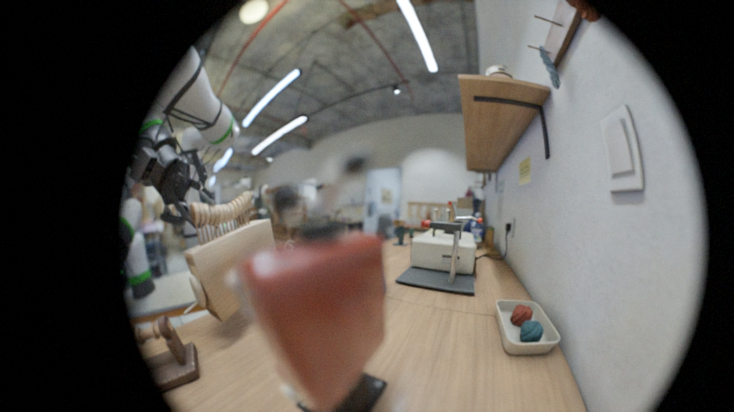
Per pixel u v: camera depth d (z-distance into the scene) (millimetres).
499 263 718
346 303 84
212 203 130
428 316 334
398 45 1189
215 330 133
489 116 438
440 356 224
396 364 205
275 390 106
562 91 166
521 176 577
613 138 79
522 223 571
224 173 4308
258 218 6295
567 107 175
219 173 4008
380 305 125
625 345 54
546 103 257
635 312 57
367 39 1015
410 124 3404
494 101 340
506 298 403
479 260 758
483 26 507
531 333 210
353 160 67
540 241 398
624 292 85
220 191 4322
